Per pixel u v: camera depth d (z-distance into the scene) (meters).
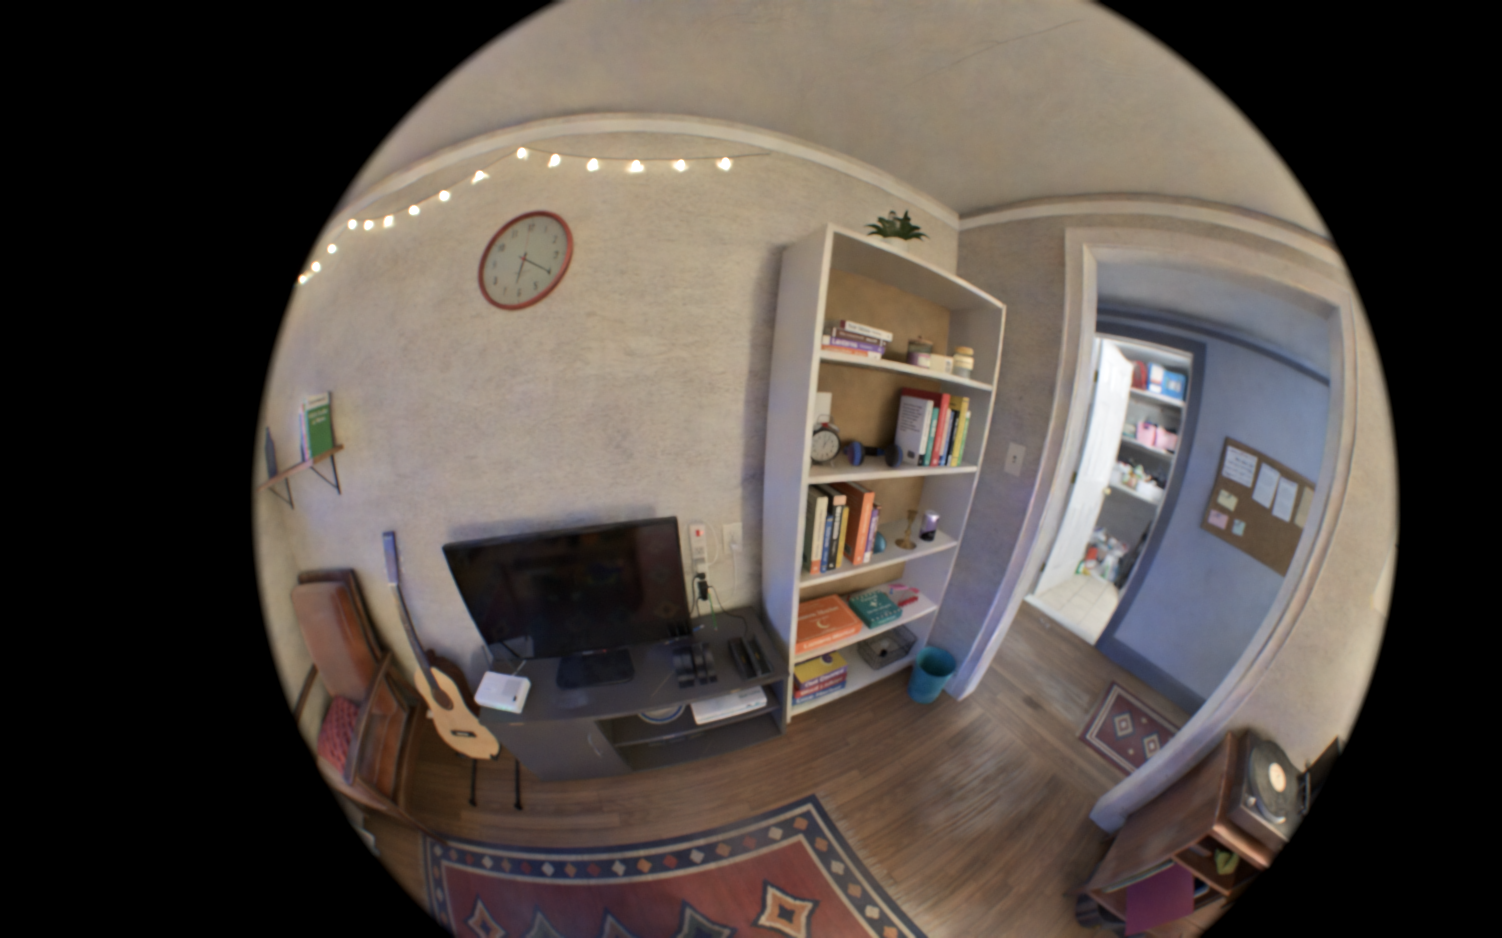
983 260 1.017
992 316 1.015
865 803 0.906
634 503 0.909
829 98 0.427
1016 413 1.067
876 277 0.936
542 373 0.629
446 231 0.237
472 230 0.302
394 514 0.414
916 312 1.103
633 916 0.303
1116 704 1.190
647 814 0.715
